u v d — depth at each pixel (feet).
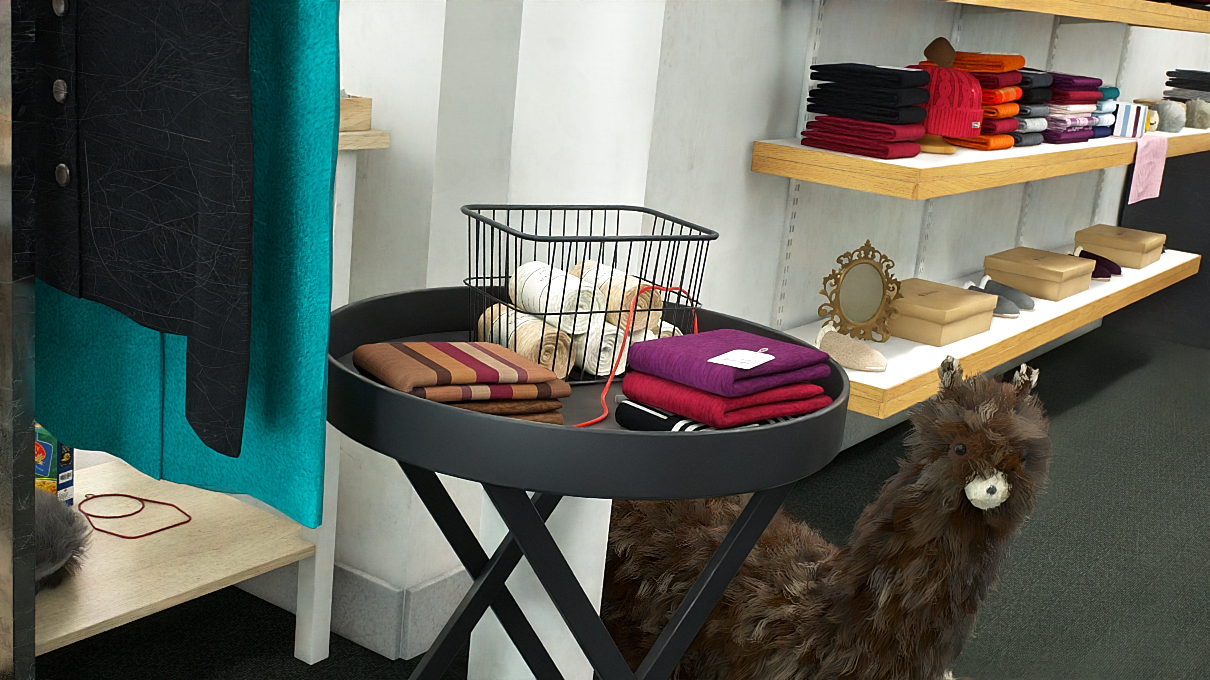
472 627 6.556
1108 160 12.757
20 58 4.352
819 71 9.700
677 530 8.015
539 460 4.733
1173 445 13.664
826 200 11.181
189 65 4.191
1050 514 11.390
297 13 4.343
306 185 4.453
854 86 9.553
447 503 6.385
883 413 9.625
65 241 4.673
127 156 4.419
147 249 4.434
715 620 7.594
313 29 4.337
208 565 7.231
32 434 4.688
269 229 4.581
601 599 8.134
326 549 7.677
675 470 4.791
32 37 4.369
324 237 4.482
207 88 4.155
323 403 4.655
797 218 10.833
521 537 4.958
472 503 8.206
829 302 11.660
